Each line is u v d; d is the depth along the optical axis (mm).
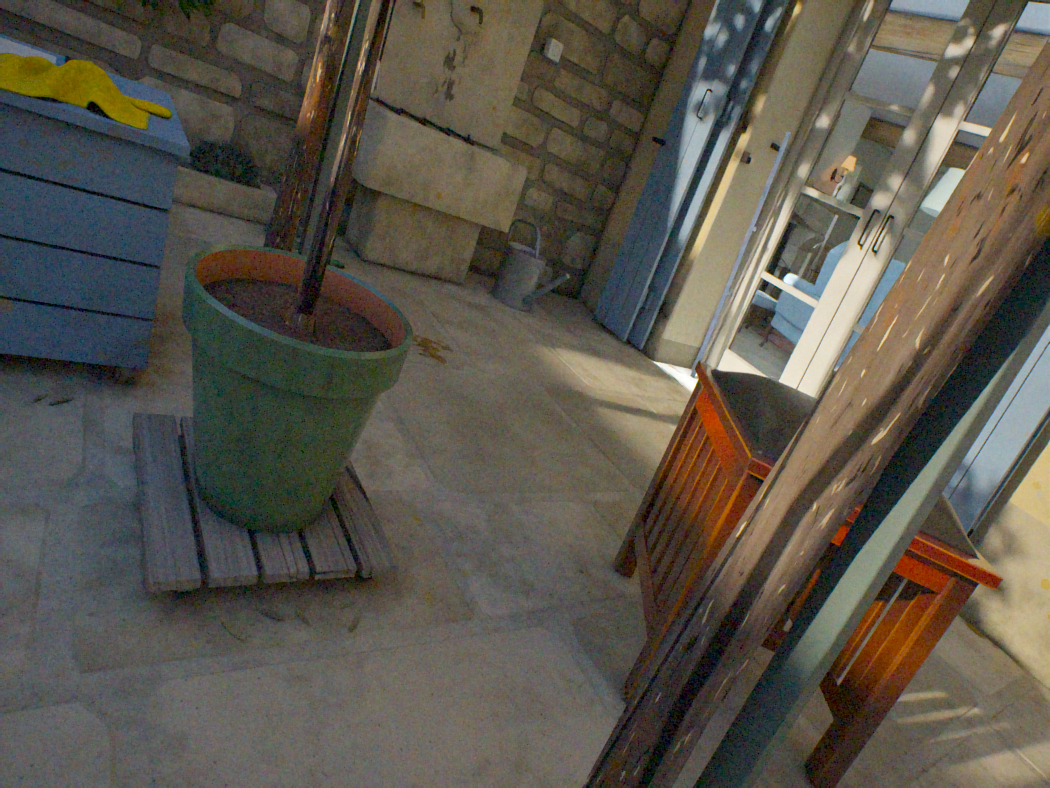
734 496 1107
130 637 942
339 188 1022
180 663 944
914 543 1074
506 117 3316
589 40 3436
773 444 1115
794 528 549
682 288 3575
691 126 3413
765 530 563
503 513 1666
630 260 3700
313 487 1117
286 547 1117
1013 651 2240
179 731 857
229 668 972
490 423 2091
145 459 1152
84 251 1288
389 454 1678
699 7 3624
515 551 1545
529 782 1019
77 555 1024
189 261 1019
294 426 1013
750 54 3239
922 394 492
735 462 1154
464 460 1815
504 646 1257
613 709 1237
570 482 1973
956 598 1117
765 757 653
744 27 3187
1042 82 422
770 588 564
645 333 3670
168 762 819
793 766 1302
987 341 512
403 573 1314
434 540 1456
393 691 1059
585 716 1188
